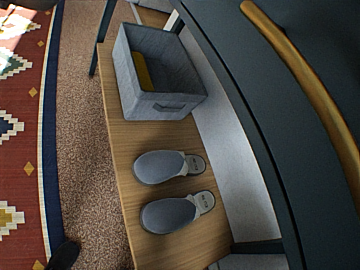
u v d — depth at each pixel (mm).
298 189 106
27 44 906
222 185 646
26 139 671
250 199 530
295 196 107
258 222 490
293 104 112
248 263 493
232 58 163
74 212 612
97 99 897
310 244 88
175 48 748
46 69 871
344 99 78
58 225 563
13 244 470
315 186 94
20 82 781
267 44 128
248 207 533
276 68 123
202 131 753
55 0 62
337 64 80
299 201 103
